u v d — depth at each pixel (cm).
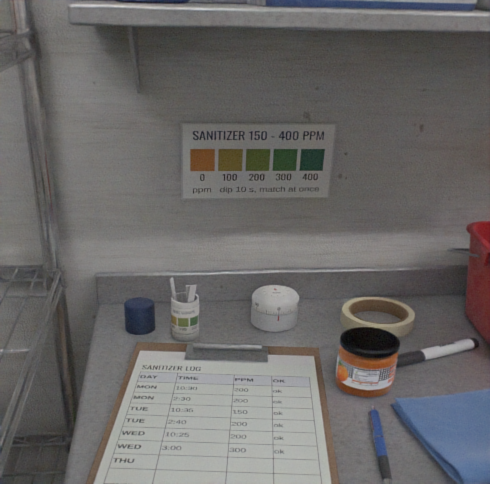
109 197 90.4
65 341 97.9
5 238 91.8
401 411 73.3
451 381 79.8
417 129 90.2
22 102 80.5
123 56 81.3
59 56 80.5
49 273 91.6
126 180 89.4
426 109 88.9
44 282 92.9
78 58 80.9
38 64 78.6
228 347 84.0
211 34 81.1
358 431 70.2
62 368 100.2
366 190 94.0
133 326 88.1
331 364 82.8
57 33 79.2
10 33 78.6
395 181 93.8
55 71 81.4
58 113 84.0
